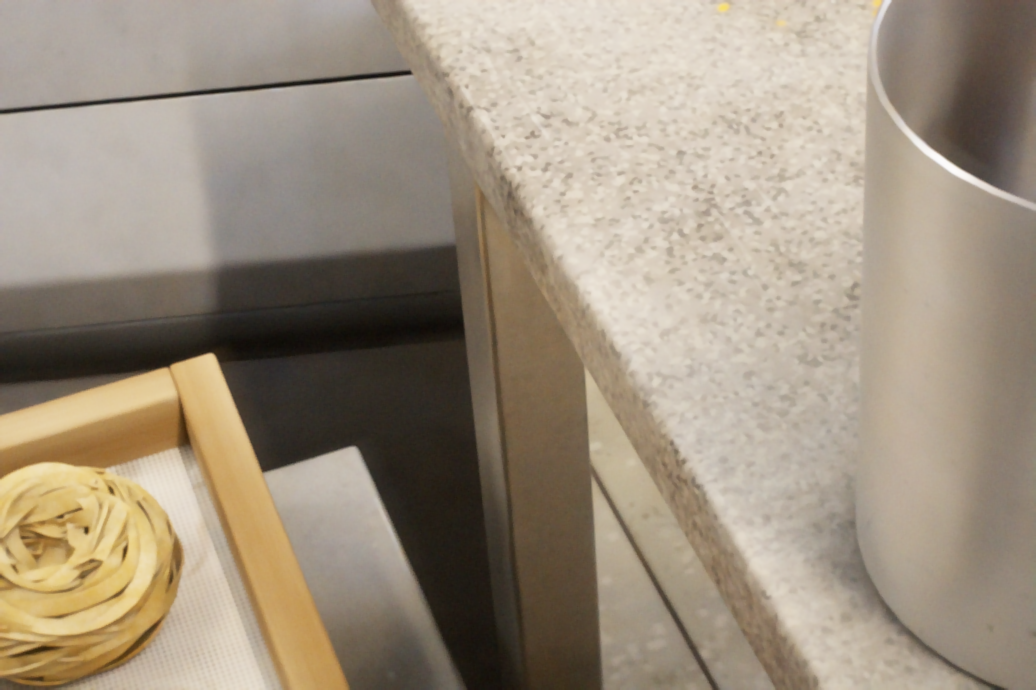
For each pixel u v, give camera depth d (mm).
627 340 581
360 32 1008
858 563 516
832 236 606
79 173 1007
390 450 1084
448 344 1042
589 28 692
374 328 1024
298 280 1013
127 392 895
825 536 524
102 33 1009
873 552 503
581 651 976
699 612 1674
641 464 1796
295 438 1075
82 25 1009
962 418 443
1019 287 413
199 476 894
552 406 880
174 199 1006
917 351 446
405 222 1005
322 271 1010
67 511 836
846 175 626
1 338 1022
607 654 1650
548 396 876
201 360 905
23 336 1022
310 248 1005
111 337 1022
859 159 631
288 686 778
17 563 824
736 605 535
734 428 553
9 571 810
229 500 843
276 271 1009
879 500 489
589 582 950
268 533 829
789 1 694
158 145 1007
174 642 828
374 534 944
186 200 1006
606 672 1637
